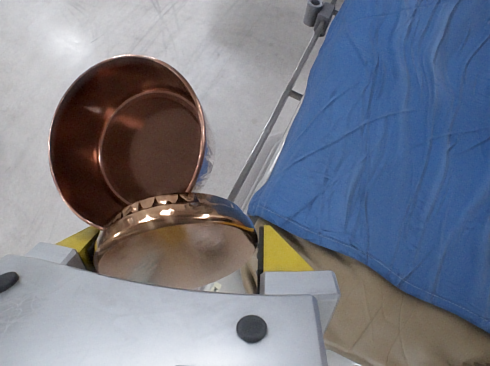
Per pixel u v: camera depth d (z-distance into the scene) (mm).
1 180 1284
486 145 272
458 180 264
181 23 1461
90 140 118
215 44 1390
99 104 111
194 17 1467
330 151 284
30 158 1305
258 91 1291
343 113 294
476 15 326
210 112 1278
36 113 1389
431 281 236
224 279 335
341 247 257
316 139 290
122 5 1578
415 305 237
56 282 50
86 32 1538
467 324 229
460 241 245
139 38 1458
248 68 1331
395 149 280
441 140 278
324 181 275
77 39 1528
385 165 277
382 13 337
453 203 257
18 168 1296
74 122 99
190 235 78
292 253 81
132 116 127
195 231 77
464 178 264
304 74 1302
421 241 250
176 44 1413
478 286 230
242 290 330
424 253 246
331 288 61
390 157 278
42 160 1293
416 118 289
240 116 1261
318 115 300
